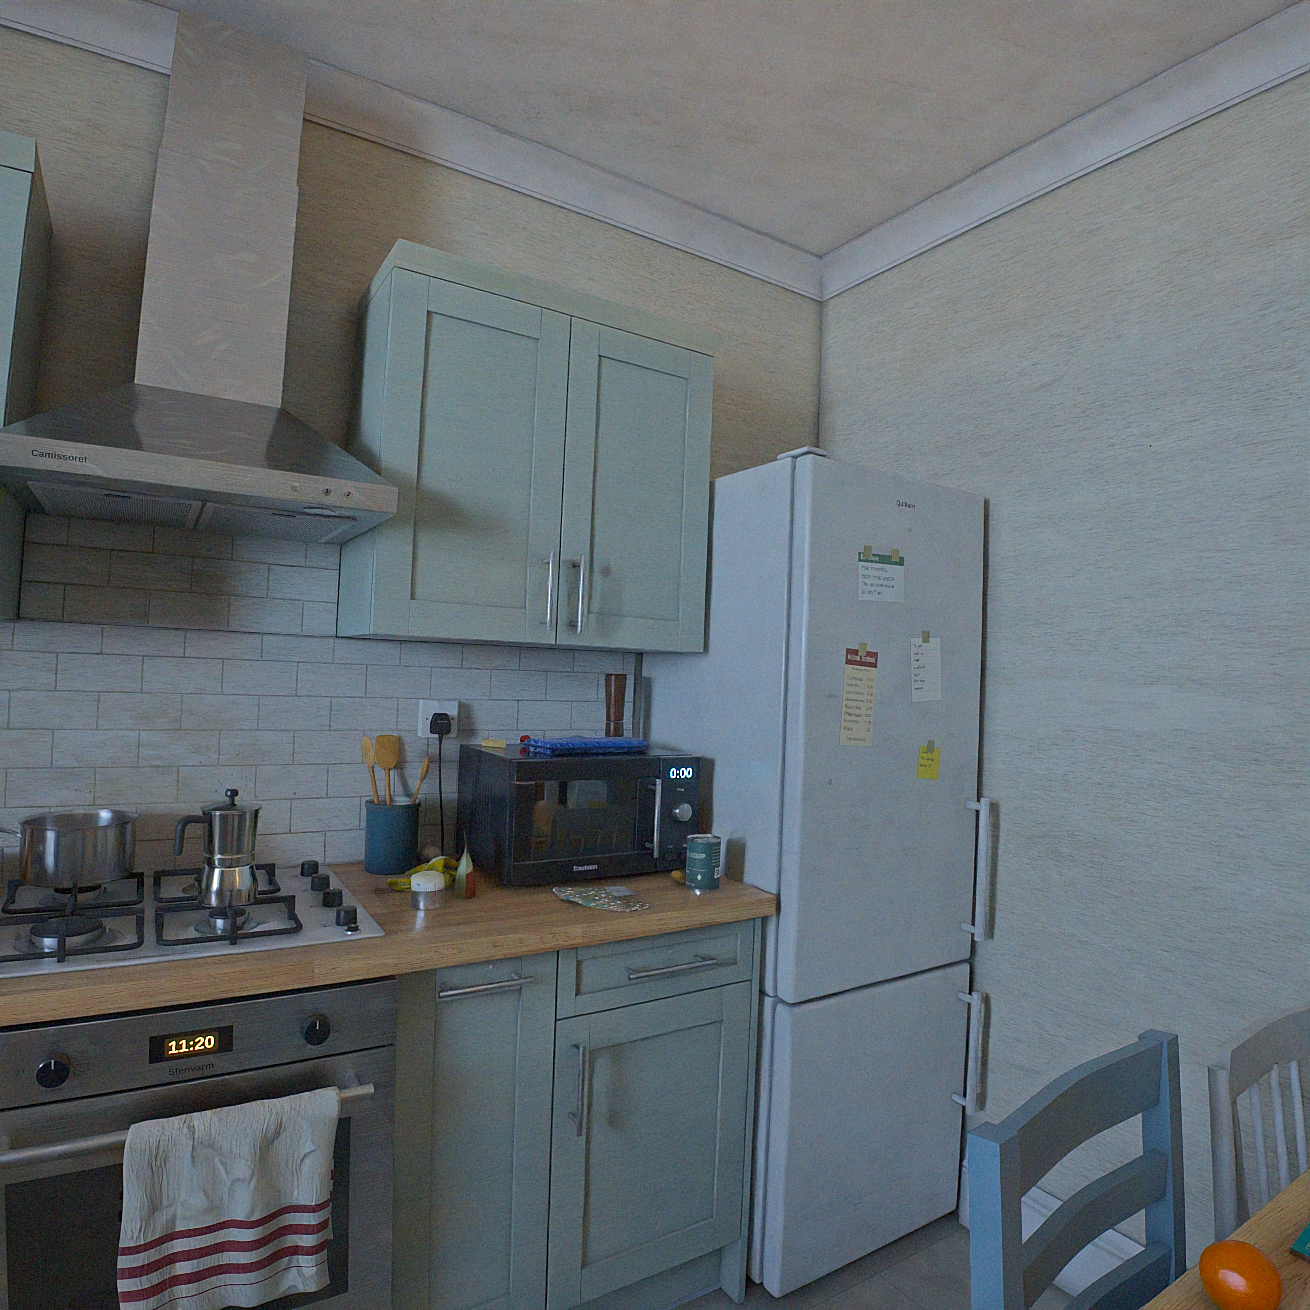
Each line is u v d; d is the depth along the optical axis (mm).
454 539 1661
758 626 1853
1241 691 1571
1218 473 1625
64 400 1562
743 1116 1721
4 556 1337
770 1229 1704
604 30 1632
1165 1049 946
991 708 2054
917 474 2292
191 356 1472
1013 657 2009
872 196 2188
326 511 1405
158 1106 1110
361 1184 1258
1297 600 1495
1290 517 1511
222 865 1311
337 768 1833
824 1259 1748
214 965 1182
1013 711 2001
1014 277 2049
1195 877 1622
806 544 1735
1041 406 1974
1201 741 1630
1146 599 1740
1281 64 1517
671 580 1942
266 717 1754
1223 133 1625
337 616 1844
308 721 1801
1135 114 1749
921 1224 1921
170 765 1653
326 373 1833
